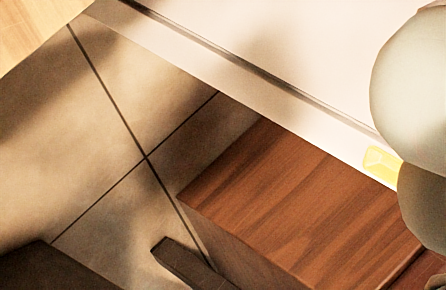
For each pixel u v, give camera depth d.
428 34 0.098
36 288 1.554
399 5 1.107
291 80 1.219
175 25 1.356
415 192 0.118
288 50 1.215
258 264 1.772
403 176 0.121
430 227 0.118
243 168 1.829
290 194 1.770
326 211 1.731
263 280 1.828
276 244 1.718
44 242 1.652
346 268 1.658
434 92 0.096
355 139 1.169
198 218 1.828
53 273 1.584
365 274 1.642
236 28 1.264
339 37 1.165
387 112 0.100
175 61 1.341
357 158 1.171
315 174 1.781
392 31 1.118
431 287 0.135
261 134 1.863
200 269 1.804
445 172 0.100
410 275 1.623
